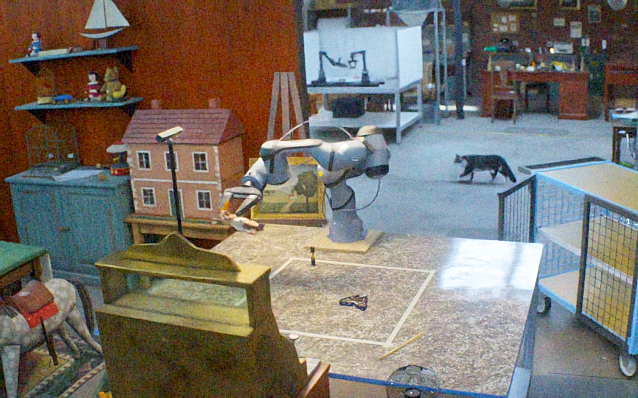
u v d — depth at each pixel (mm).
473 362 2023
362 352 2140
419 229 5815
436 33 10027
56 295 3155
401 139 9524
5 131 5553
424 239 3107
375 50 10286
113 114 5036
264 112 4545
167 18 4619
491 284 2571
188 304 1536
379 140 2709
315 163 4003
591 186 3532
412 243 3067
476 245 2986
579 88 10211
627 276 3188
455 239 3079
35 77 5245
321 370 1755
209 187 4447
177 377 1481
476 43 13057
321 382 1748
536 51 12280
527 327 3022
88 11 4861
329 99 11020
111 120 5059
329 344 2207
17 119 5455
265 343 1449
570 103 10333
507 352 2061
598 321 3458
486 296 2471
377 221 6095
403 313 2390
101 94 4935
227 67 4553
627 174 3724
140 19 4705
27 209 5082
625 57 11993
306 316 2419
